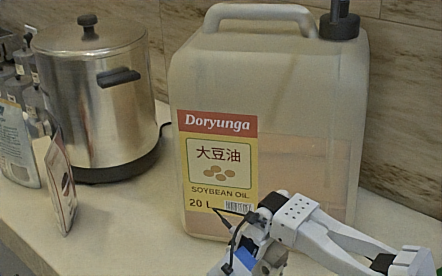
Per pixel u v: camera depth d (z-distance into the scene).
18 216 0.978
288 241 0.534
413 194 0.940
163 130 1.264
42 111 1.418
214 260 0.849
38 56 0.950
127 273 0.831
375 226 0.909
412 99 0.869
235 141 0.767
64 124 0.996
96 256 0.870
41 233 0.930
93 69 0.929
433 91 0.837
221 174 0.804
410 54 0.841
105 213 0.975
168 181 1.063
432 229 0.895
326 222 0.541
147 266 0.843
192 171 0.816
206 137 0.777
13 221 0.965
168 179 1.069
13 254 1.124
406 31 0.831
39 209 0.995
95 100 0.958
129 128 1.015
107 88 0.954
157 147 1.110
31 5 1.783
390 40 0.857
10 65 1.897
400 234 0.887
